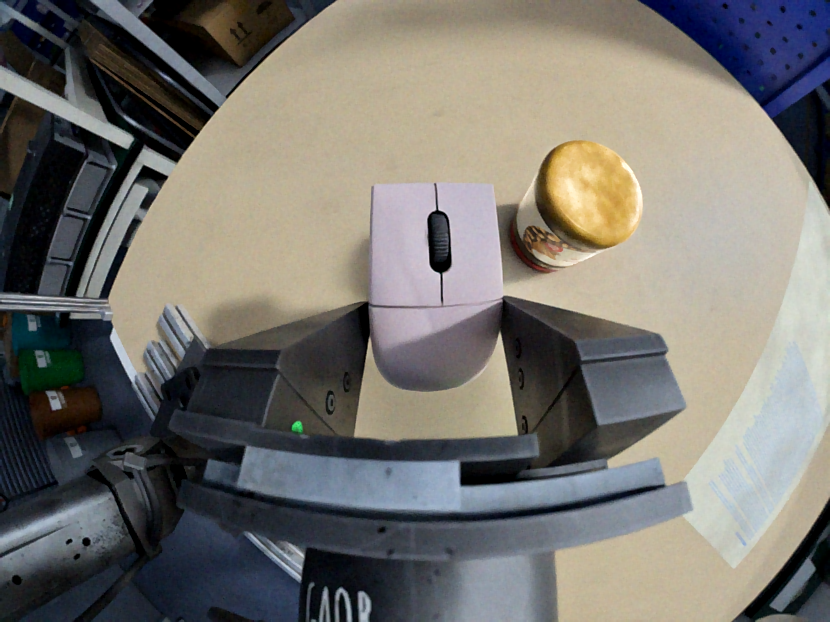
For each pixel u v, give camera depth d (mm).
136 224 1068
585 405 53
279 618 1253
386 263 120
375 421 281
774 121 853
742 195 223
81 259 611
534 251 221
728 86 219
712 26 199
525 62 268
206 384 62
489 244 123
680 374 237
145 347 332
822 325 186
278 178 304
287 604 1243
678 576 214
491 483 57
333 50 303
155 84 552
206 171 323
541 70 265
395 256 119
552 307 102
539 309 100
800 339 198
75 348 1593
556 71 263
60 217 474
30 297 202
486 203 121
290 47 314
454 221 118
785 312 207
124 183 636
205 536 1332
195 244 320
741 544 195
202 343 278
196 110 756
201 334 309
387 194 118
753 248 220
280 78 313
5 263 365
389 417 279
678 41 232
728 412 222
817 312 190
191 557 1361
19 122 408
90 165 489
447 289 120
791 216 203
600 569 238
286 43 316
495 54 273
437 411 273
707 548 210
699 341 234
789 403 198
